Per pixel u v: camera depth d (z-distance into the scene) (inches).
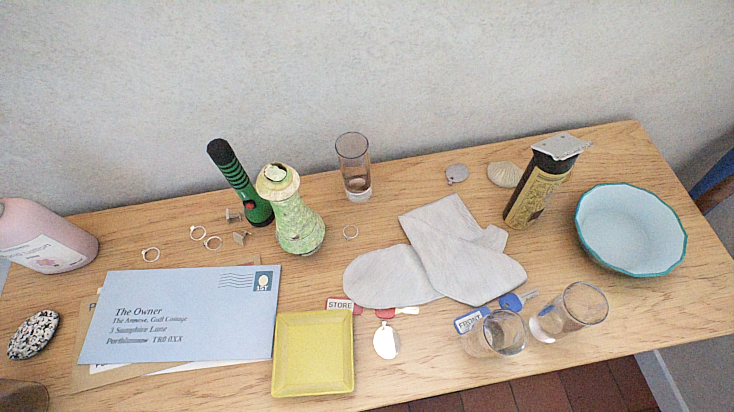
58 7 12.37
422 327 17.15
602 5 16.18
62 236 17.31
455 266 18.05
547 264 18.37
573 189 20.33
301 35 14.82
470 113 20.71
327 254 19.03
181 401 16.04
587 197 18.56
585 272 18.11
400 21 15.08
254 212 18.87
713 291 17.46
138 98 15.96
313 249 17.95
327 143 20.69
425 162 21.53
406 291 17.86
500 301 17.46
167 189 21.62
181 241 19.67
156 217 20.42
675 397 39.73
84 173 19.26
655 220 18.41
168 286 18.32
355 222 19.84
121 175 19.90
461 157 21.61
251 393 16.09
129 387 16.38
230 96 16.75
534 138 22.07
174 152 19.14
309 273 18.58
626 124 22.33
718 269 17.95
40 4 12.20
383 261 18.64
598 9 16.32
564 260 18.44
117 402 16.11
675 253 17.09
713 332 16.61
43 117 15.92
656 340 16.53
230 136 18.88
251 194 17.85
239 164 16.21
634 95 21.98
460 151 21.81
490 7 15.28
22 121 15.90
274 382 15.58
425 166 21.40
